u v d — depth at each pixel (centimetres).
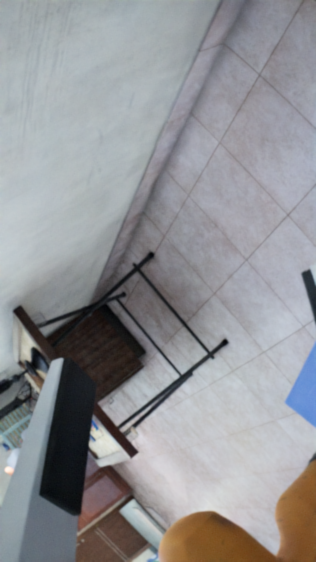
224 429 259.6
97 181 150.3
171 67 120.7
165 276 219.4
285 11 104.3
